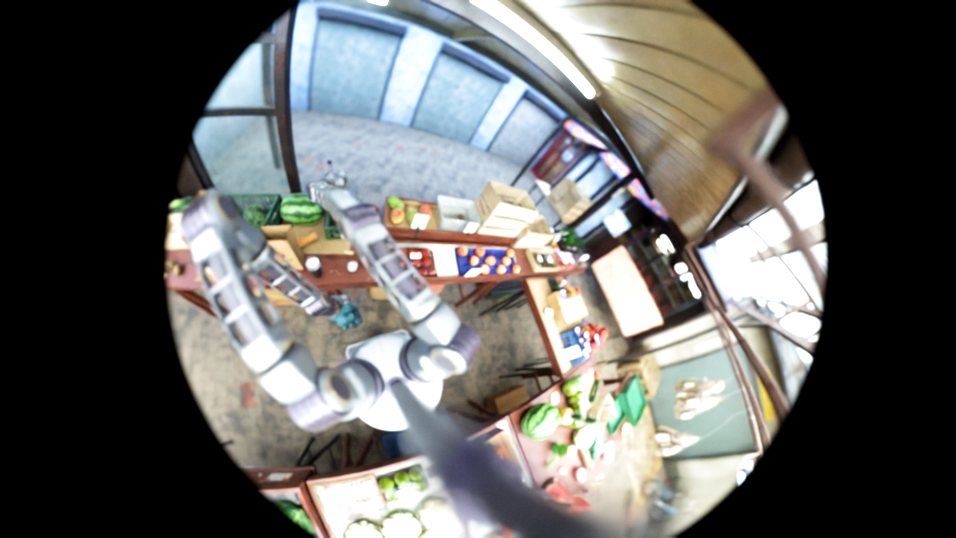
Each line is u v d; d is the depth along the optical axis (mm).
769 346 1173
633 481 1635
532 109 4224
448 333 467
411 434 104
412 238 1181
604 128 1116
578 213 2980
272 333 202
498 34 489
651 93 370
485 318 2214
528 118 4481
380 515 304
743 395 448
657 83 294
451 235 1282
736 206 434
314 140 2036
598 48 335
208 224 112
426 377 511
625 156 1441
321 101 2238
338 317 602
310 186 516
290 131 516
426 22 922
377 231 447
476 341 524
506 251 1641
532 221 1970
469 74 3022
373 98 2774
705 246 1467
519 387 1719
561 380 1232
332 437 796
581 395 1227
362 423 996
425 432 93
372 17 1252
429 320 439
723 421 1507
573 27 296
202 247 105
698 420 1975
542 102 3934
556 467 788
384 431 1049
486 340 2059
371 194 2225
